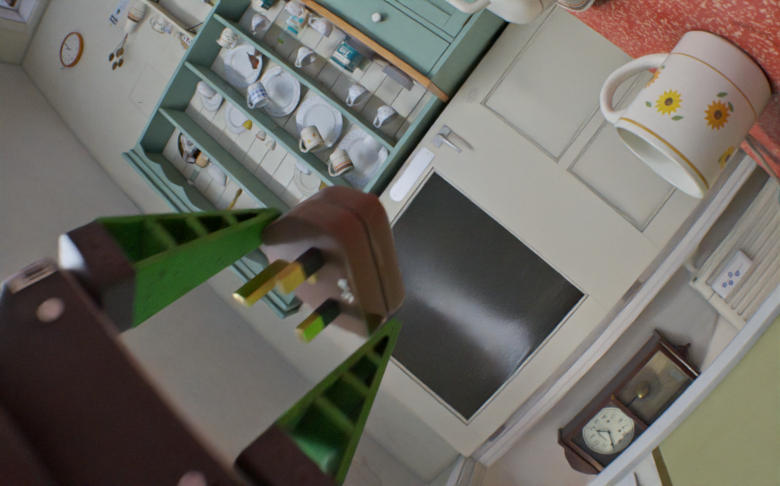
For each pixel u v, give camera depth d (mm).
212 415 1874
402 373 2155
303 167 2149
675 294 1919
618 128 333
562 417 2112
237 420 1943
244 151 2434
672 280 1919
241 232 167
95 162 2806
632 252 1820
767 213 1679
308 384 2468
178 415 106
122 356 107
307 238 160
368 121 2215
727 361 809
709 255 1861
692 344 1911
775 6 196
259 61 2311
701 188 289
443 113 1994
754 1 208
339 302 171
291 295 2189
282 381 2355
